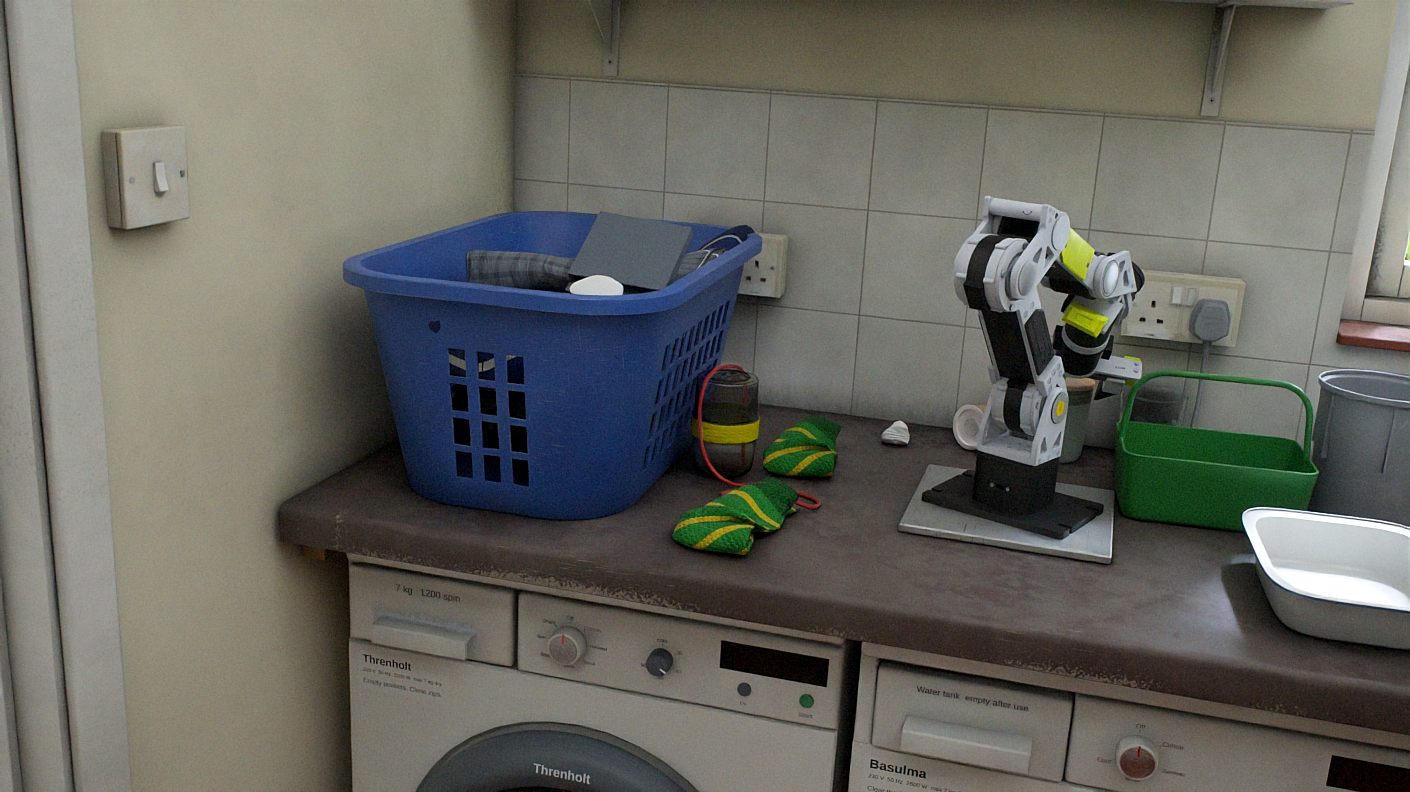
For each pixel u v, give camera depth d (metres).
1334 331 1.743
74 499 1.165
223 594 1.422
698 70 1.895
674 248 1.592
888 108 1.829
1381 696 1.204
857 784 1.436
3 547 1.170
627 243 1.600
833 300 1.919
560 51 1.944
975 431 1.810
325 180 1.512
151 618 1.310
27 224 1.086
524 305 1.365
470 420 1.459
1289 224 1.725
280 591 1.528
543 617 1.505
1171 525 1.578
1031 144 1.789
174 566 1.335
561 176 1.986
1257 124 1.706
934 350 1.896
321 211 1.512
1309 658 1.249
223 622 1.428
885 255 1.881
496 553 1.424
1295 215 1.721
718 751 1.491
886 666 1.393
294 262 1.473
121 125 1.184
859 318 1.915
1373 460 1.557
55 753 1.215
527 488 1.475
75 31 1.117
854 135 1.851
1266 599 1.379
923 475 1.678
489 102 1.894
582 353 1.394
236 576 1.441
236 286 1.376
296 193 1.460
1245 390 1.792
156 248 1.249
